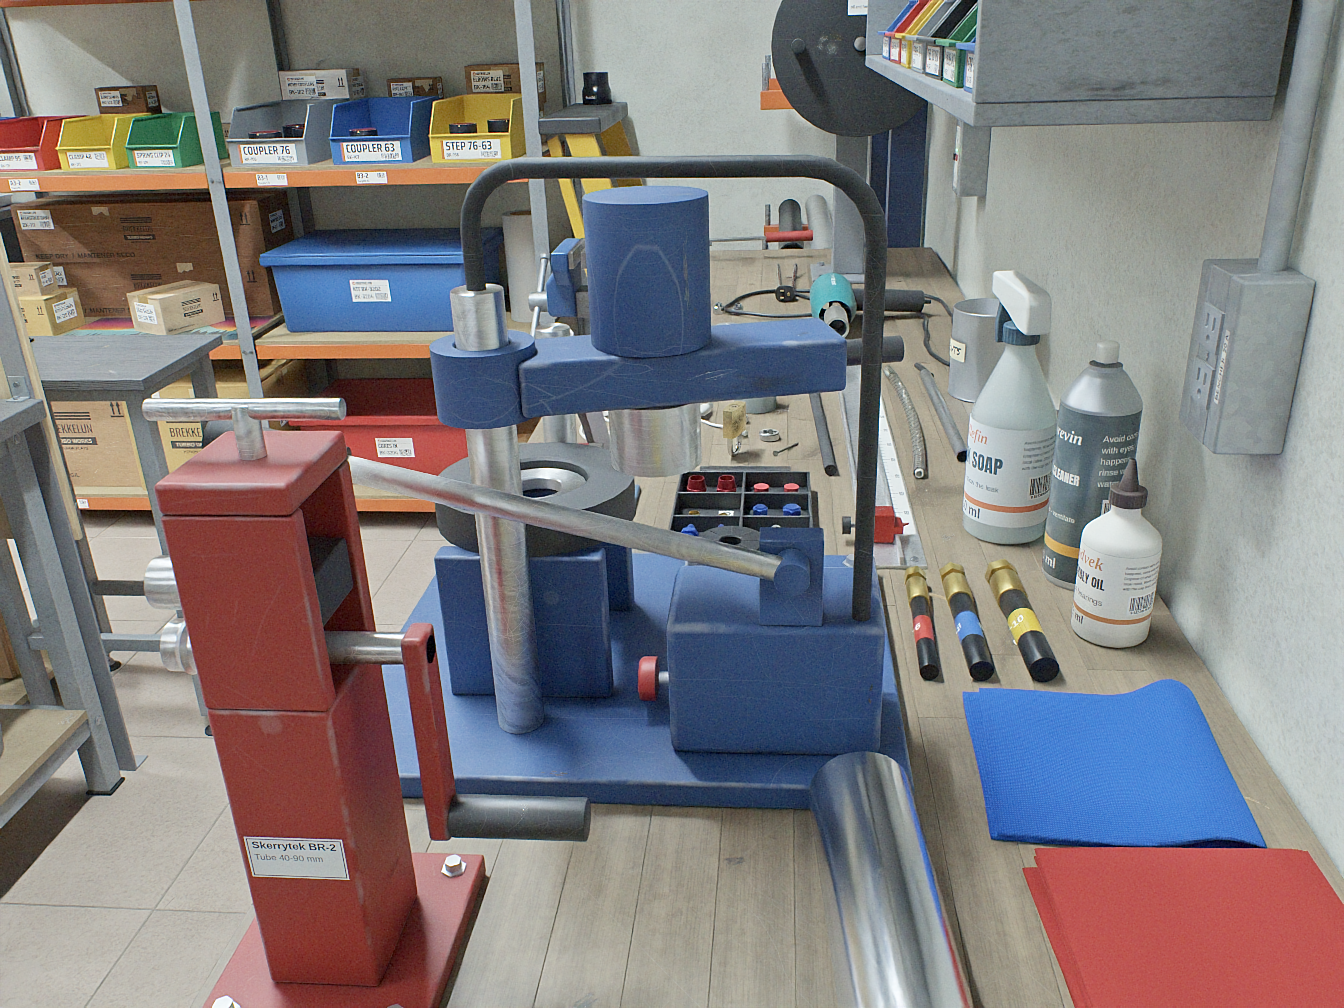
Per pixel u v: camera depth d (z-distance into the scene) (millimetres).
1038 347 1475
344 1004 573
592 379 672
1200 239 909
